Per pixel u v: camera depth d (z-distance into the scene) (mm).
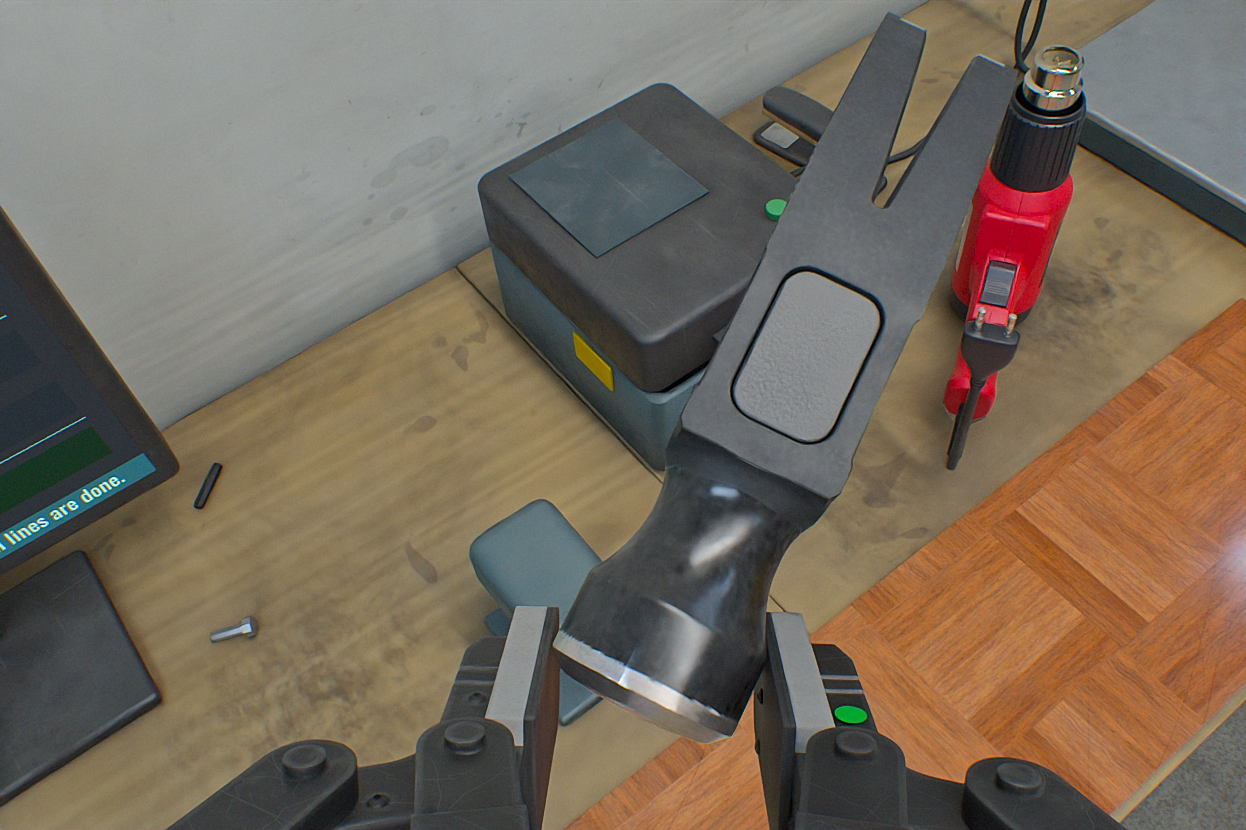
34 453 686
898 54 186
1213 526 840
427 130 943
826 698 150
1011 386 932
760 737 172
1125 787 729
